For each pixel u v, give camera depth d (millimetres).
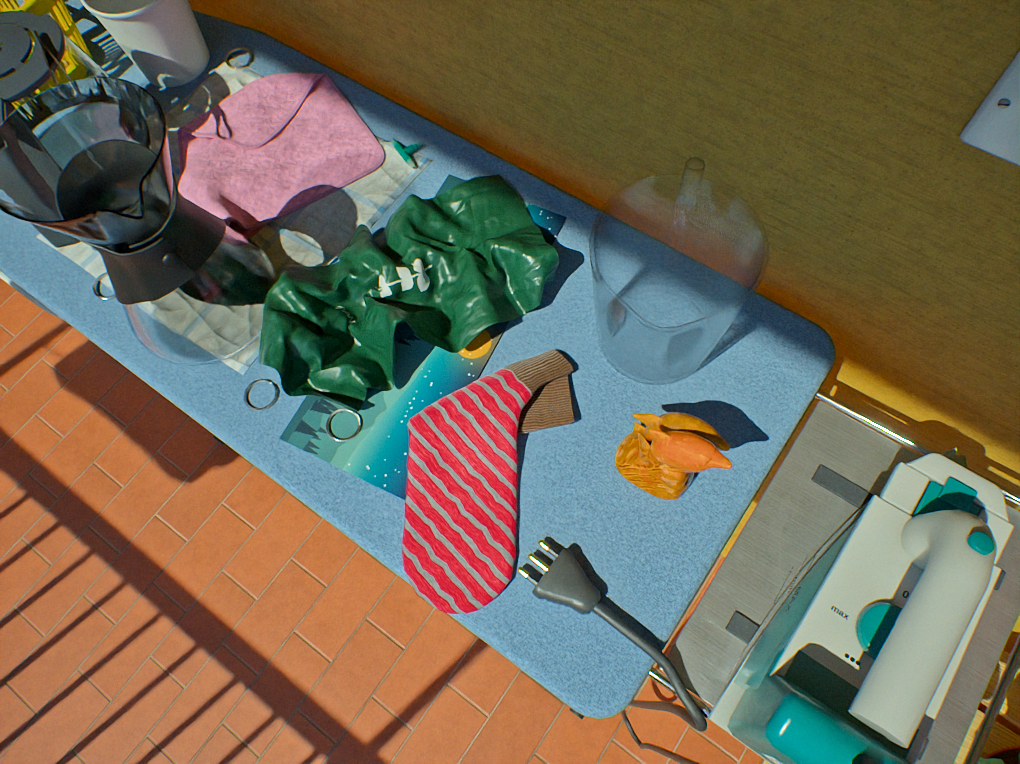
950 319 563
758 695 452
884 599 470
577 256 663
